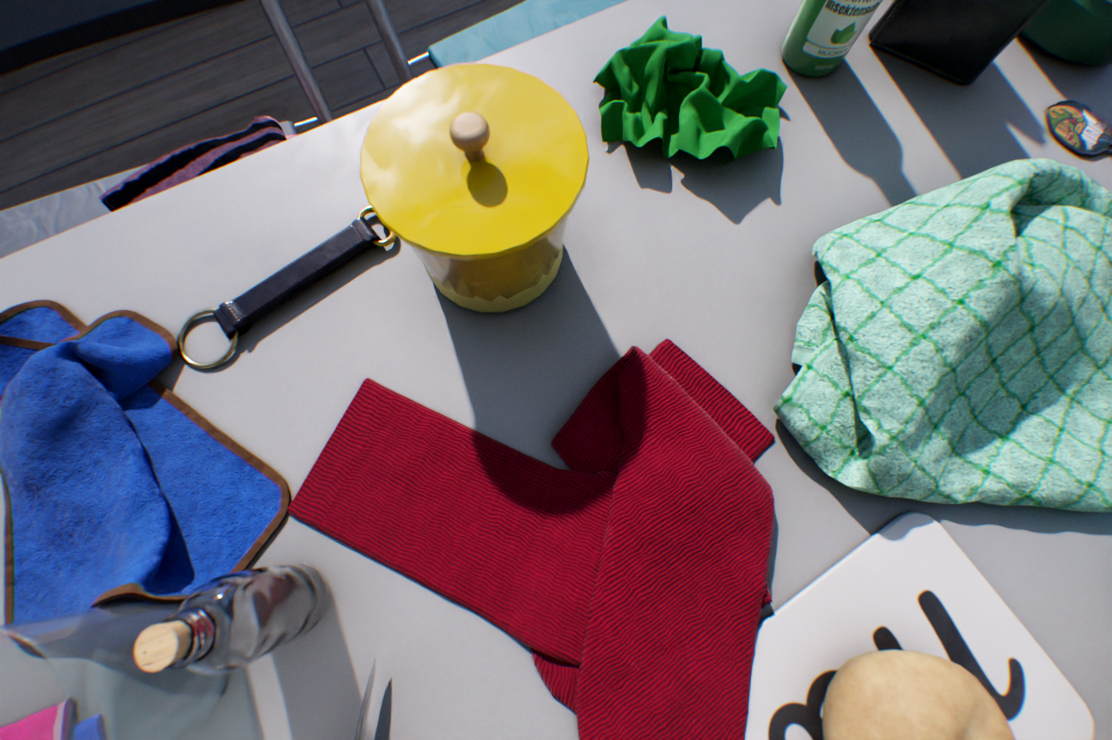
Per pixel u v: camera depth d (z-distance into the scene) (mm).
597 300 315
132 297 315
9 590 270
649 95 341
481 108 239
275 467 289
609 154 342
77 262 321
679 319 313
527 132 236
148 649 174
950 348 252
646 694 253
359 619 269
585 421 286
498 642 267
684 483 270
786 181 338
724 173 339
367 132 236
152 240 325
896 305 263
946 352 253
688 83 338
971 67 345
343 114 1186
